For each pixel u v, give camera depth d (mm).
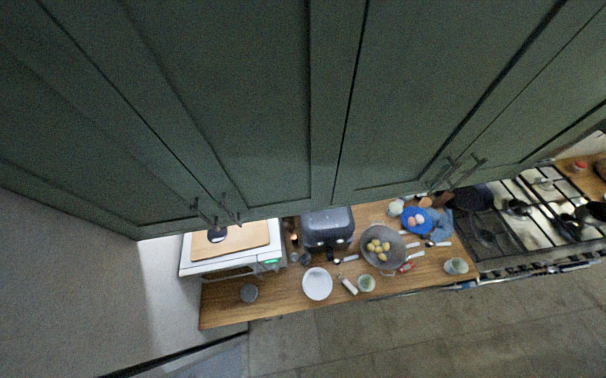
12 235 405
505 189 1313
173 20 232
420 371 1538
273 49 274
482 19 285
